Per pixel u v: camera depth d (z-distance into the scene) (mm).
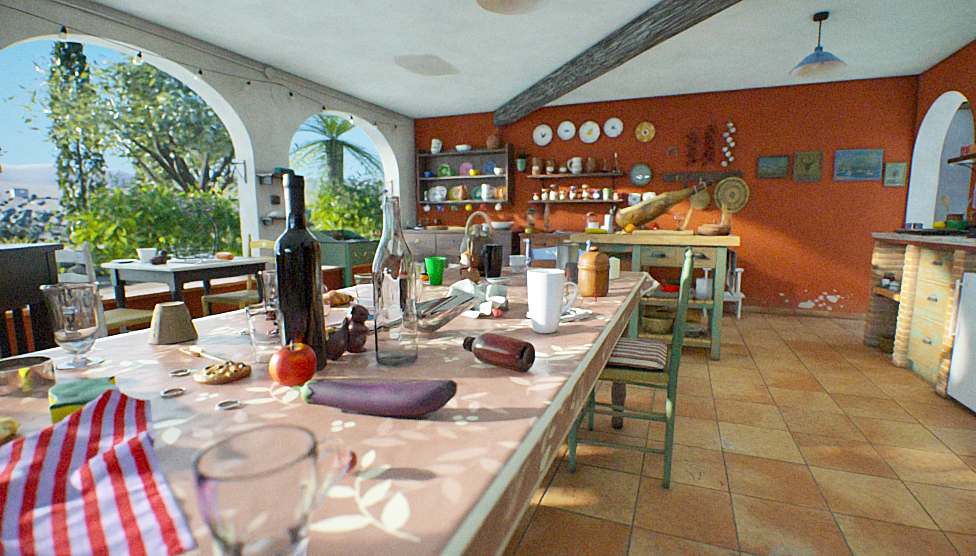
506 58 3846
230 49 3606
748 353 3396
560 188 5531
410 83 4555
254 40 3430
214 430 546
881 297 3479
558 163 5500
